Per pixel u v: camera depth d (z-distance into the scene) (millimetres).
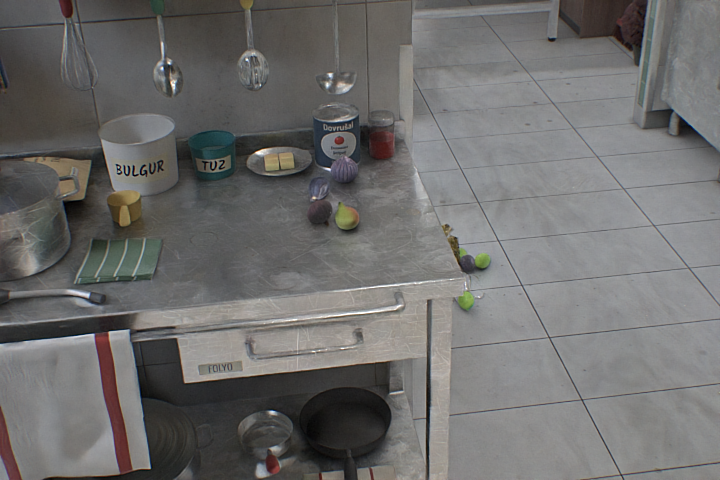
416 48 5305
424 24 5665
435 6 5965
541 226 3566
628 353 2891
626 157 4048
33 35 1955
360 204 1917
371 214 1880
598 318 3051
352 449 2252
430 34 5504
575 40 5343
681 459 2498
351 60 2078
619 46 5237
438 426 1879
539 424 2630
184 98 2070
